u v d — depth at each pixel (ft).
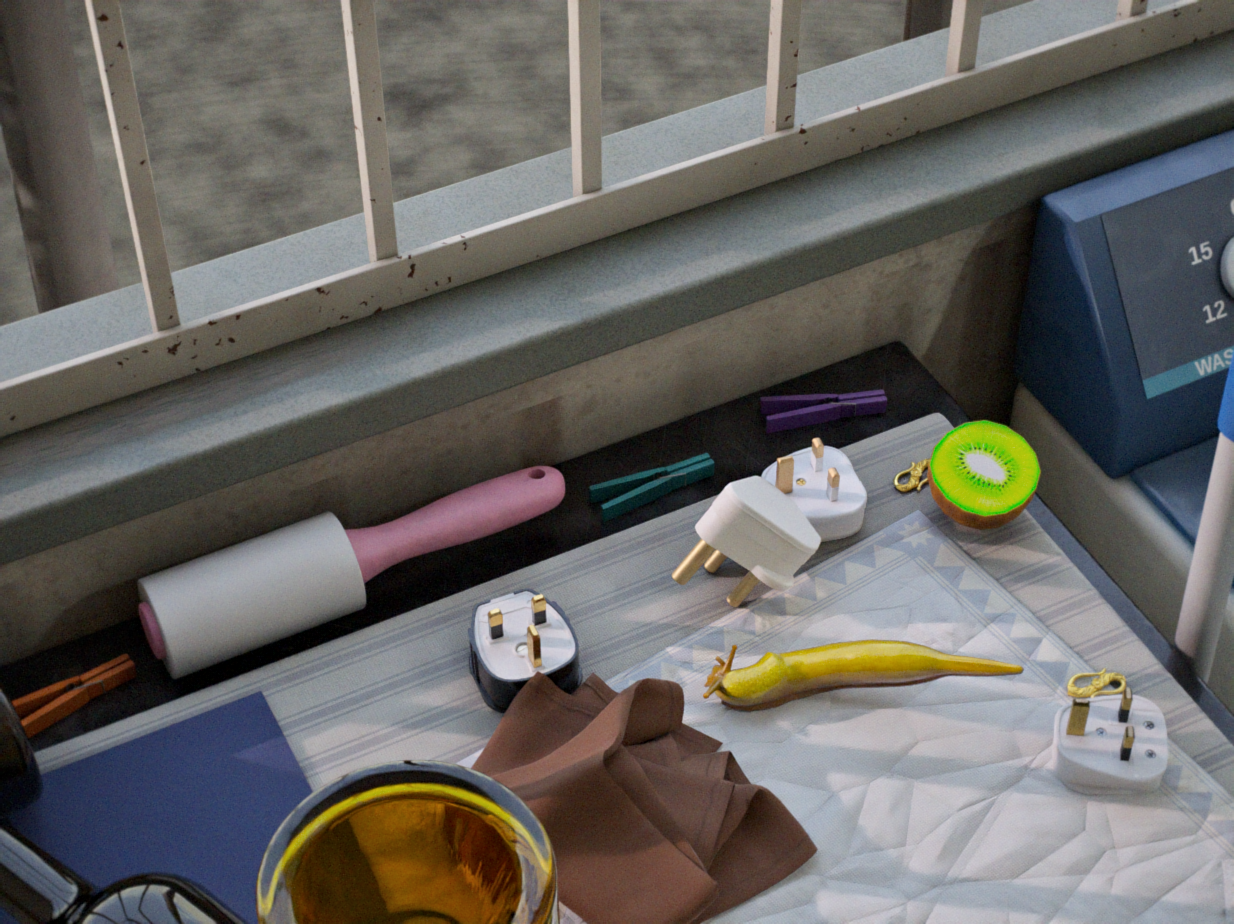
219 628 3.614
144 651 3.739
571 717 3.555
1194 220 4.140
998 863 3.389
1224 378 4.202
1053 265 4.144
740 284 3.920
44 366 3.728
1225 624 4.025
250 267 3.900
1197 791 3.480
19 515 3.499
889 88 4.252
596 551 3.837
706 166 3.953
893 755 3.530
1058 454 4.357
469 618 3.734
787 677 3.569
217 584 3.620
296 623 3.679
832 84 4.261
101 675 3.661
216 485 3.647
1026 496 3.788
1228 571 3.579
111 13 3.226
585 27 3.646
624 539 3.856
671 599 3.761
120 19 3.239
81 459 3.578
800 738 3.553
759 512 3.625
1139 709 3.516
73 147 22.082
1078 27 4.386
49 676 3.702
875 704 3.600
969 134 4.153
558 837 3.306
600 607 3.750
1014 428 4.480
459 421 3.863
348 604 3.709
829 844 3.414
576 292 3.852
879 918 3.323
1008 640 3.691
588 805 3.297
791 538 3.646
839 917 3.324
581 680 3.633
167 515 3.686
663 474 3.986
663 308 3.868
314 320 3.760
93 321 3.804
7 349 3.757
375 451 3.815
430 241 3.947
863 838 3.421
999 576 3.794
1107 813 3.452
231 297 3.846
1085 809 3.457
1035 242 4.174
